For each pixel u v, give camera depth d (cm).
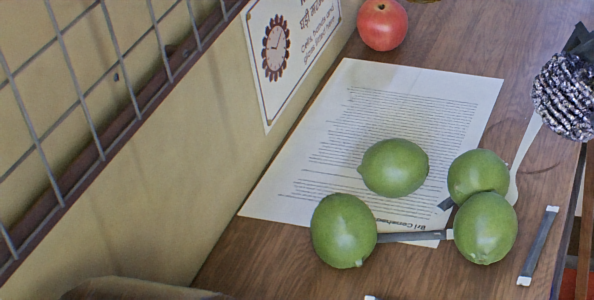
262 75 90.9
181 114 76.3
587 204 170.1
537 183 93.3
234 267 83.0
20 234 55.6
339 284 81.6
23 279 58.8
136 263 72.1
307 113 102.1
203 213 82.4
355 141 98.2
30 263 59.3
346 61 110.9
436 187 92.4
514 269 83.5
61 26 59.4
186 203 79.0
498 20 119.6
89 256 65.7
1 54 51.2
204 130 80.6
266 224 87.7
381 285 81.6
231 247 85.1
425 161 88.9
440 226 87.8
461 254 84.9
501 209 81.6
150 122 71.6
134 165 70.1
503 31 117.4
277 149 97.5
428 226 87.8
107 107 65.6
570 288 193.6
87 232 65.1
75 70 61.4
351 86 106.6
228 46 83.2
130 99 68.4
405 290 81.2
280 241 85.8
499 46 114.5
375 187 87.7
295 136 98.7
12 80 52.4
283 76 96.1
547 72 79.9
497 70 110.1
